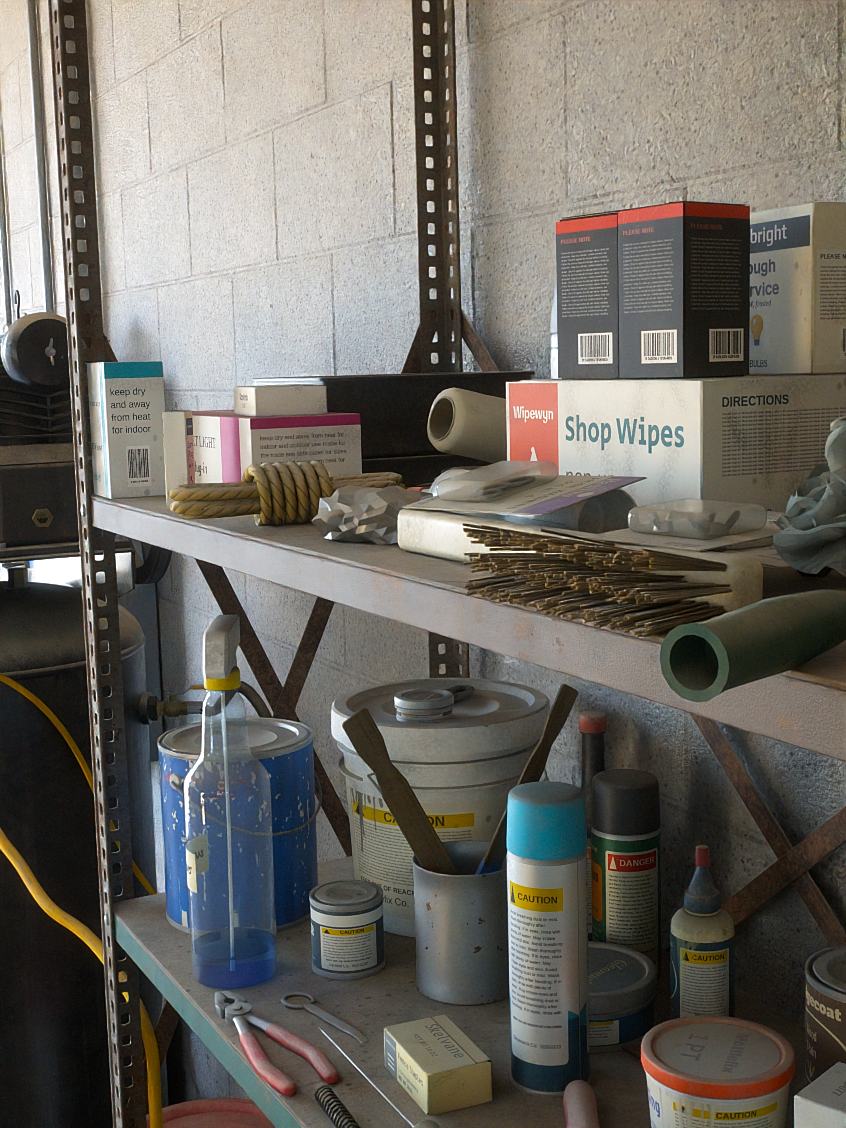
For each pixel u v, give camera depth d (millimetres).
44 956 2306
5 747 2245
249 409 1386
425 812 1492
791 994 1357
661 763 1505
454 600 863
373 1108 1180
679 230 987
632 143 1459
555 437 1123
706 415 968
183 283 2682
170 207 2709
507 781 1501
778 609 596
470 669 1847
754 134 1301
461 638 860
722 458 978
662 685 689
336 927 1424
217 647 1376
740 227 1015
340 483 1227
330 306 2124
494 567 808
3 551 2111
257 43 2280
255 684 2530
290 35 2168
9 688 2237
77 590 2496
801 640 596
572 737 1650
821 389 1011
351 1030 1311
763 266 1064
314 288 2169
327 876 1720
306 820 1577
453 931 1357
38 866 2286
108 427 1511
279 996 1395
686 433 981
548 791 1186
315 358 2187
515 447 1176
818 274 1016
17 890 2276
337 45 2031
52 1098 2337
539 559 807
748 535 789
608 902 1377
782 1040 1100
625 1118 1154
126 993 1716
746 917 1369
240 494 1194
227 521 1265
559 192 1581
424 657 1955
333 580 1016
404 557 998
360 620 2125
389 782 1347
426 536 989
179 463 1391
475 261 1753
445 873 1390
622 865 1366
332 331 2125
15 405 2143
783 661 589
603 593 788
